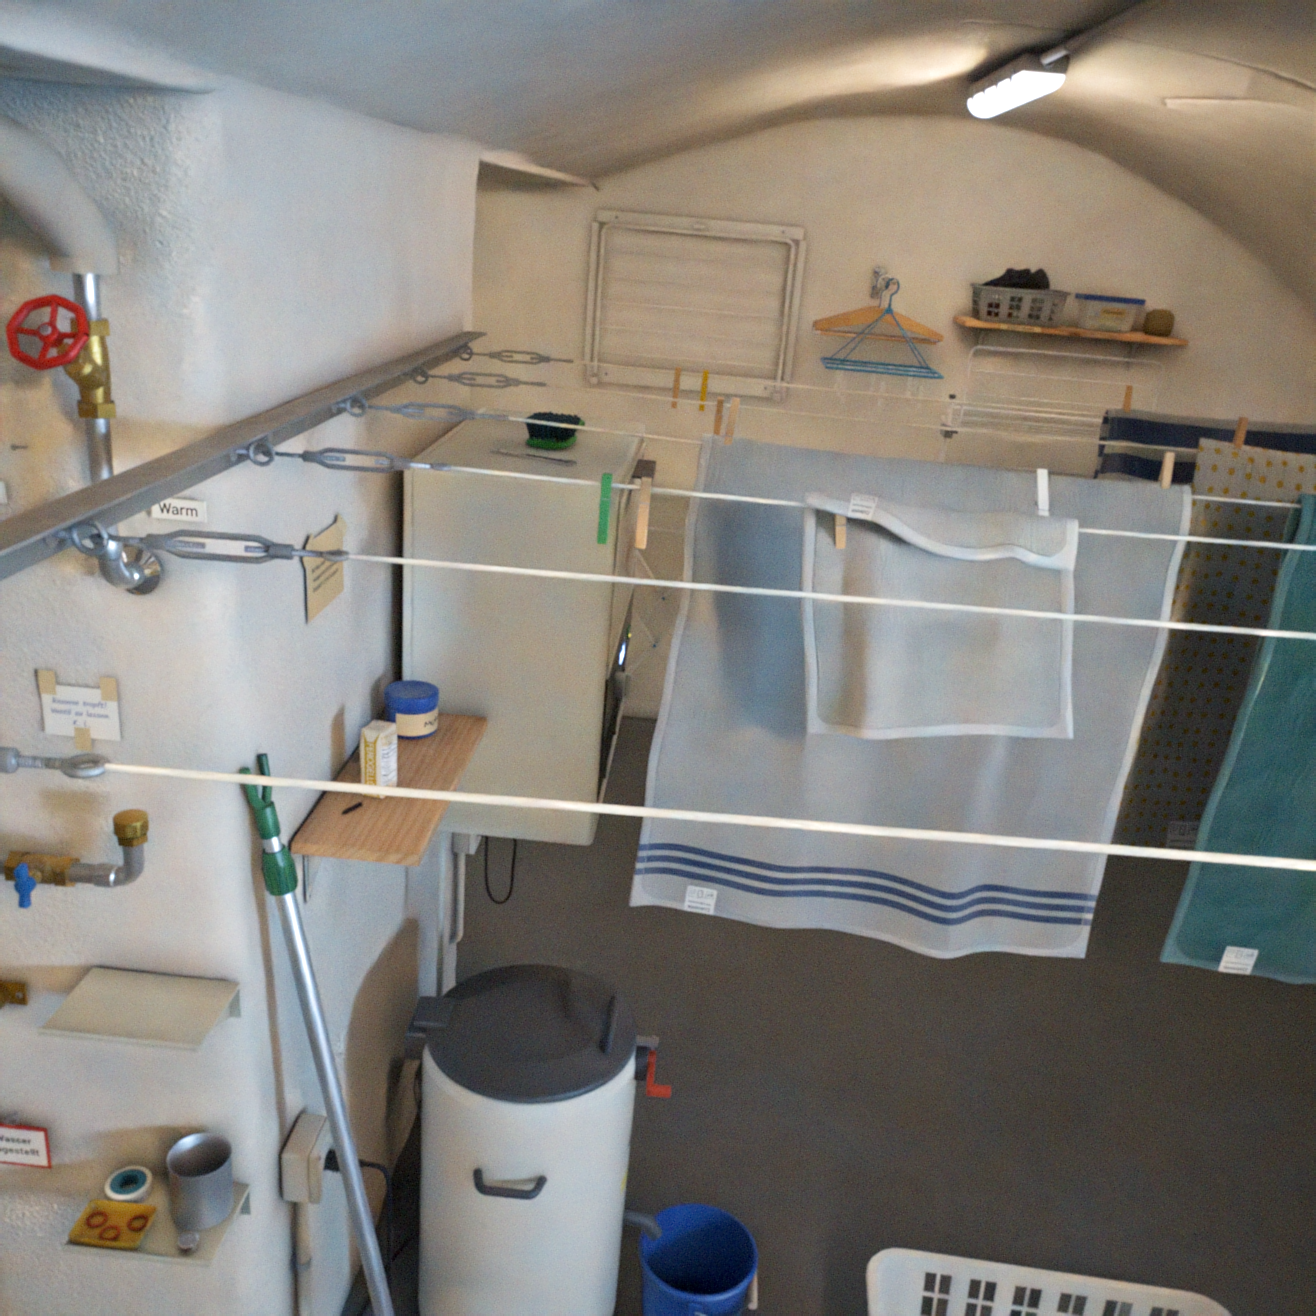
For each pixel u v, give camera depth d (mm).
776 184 3955
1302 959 1703
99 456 1146
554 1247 1854
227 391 1225
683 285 4084
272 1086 1582
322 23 1056
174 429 1204
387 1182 1688
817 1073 2777
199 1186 1440
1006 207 3940
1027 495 1503
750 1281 1996
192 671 1295
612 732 2349
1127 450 2127
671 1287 1961
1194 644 1912
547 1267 1864
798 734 1618
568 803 546
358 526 1728
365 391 1664
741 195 3973
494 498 1860
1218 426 2105
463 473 1851
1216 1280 2308
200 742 1325
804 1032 2914
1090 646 1559
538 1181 1777
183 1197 1445
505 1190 1755
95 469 1149
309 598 1522
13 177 962
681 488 4329
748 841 1695
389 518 1888
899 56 2484
